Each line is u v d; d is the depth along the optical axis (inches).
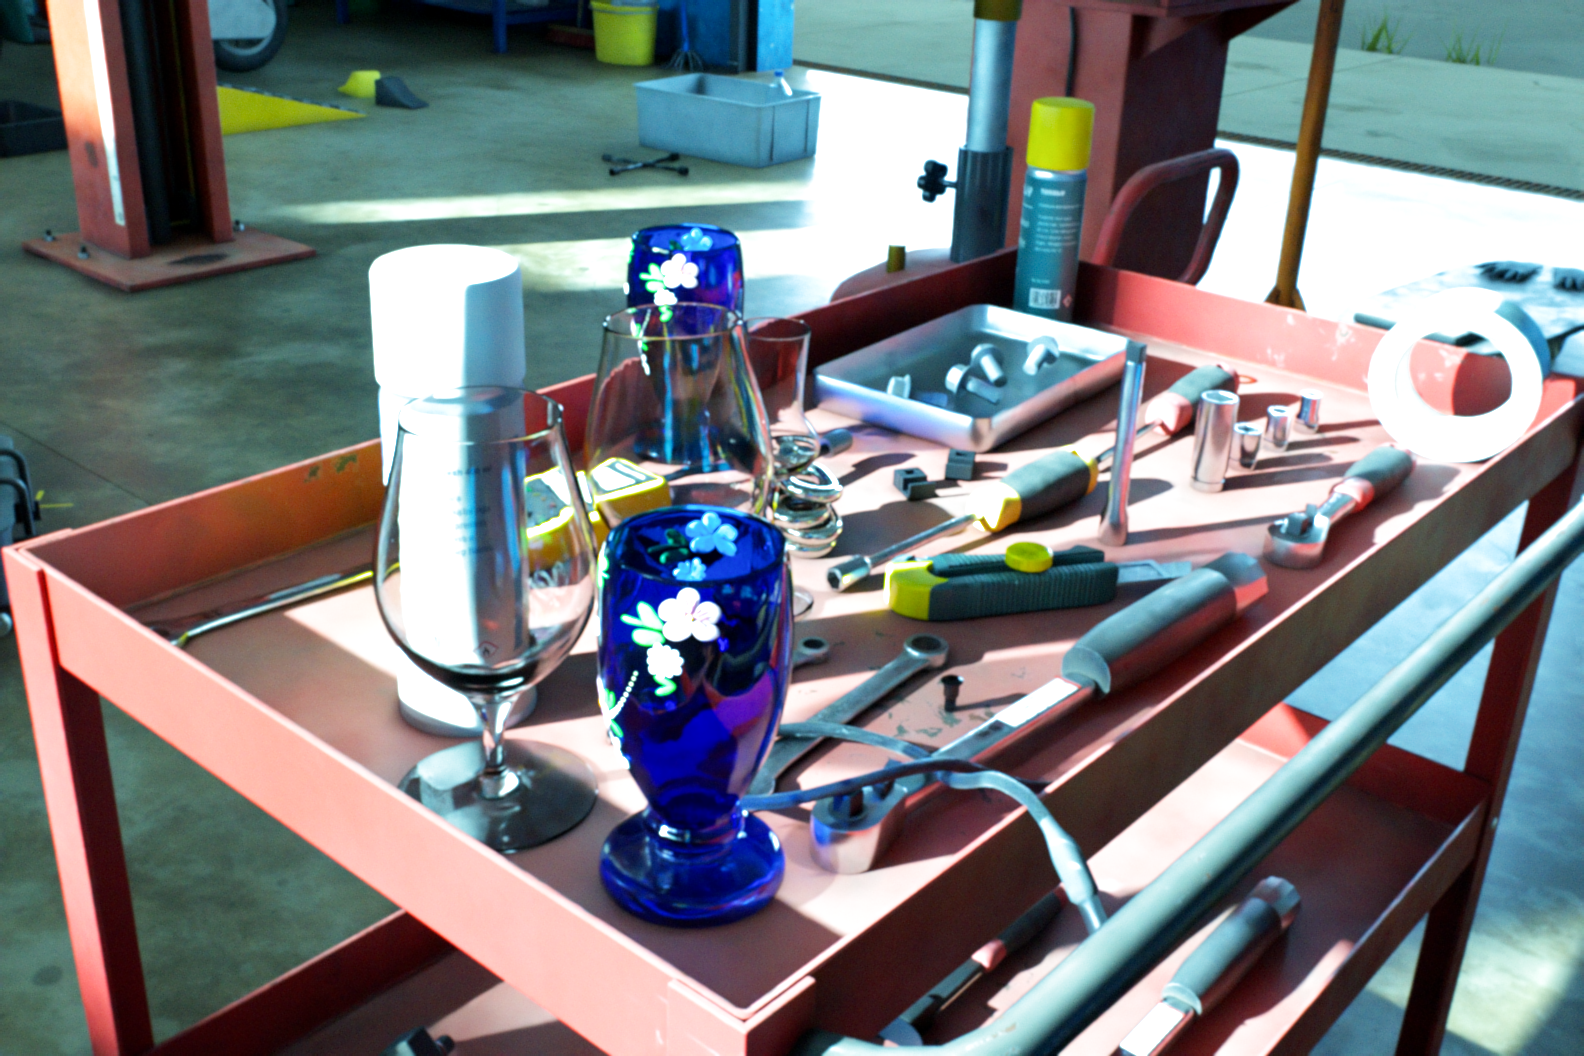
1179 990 42.24
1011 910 25.22
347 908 73.67
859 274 75.58
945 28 367.48
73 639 30.87
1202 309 51.99
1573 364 154.98
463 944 24.29
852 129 251.09
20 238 175.62
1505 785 49.75
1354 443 45.26
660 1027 21.43
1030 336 51.85
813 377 45.87
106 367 138.89
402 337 26.67
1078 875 23.54
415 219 189.59
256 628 33.11
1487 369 46.57
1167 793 28.80
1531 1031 69.08
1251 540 38.96
